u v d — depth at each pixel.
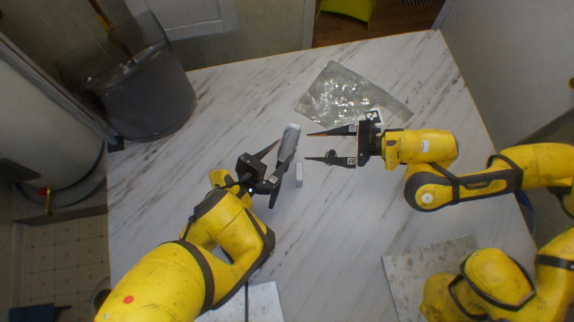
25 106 1.218
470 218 1.066
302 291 0.996
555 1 1.202
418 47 1.305
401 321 0.953
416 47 1.305
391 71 1.265
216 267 0.476
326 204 1.088
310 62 1.282
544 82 1.355
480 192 0.724
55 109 1.388
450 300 0.832
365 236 1.051
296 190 1.105
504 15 1.493
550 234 1.610
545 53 1.315
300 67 1.274
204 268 0.441
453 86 1.241
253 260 0.592
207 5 1.311
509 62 1.535
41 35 1.501
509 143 1.658
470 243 1.028
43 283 1.786
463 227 1.056
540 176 0.715
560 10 1.191
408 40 1.317
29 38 1.499
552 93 1.326
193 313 0.395
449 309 0.850
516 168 0.704
